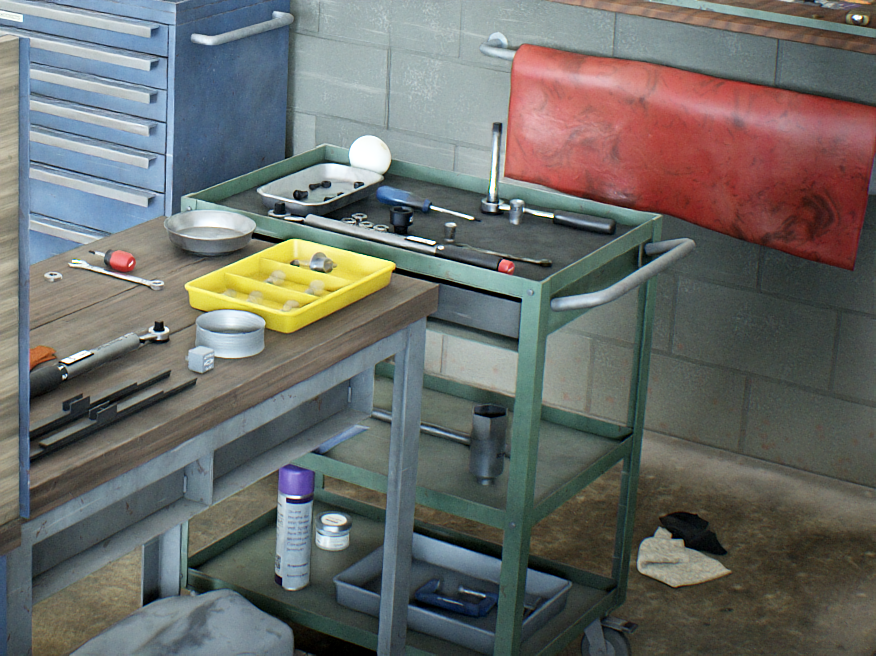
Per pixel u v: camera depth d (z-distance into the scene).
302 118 5.344
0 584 2.380
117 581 4.124
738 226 4.520
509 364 5.088
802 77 4.508
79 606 4.018
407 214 3.566
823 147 4.372
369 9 5.170
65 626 3.938
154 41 4.944
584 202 3.693
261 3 5.167
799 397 4.627
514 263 3.439
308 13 5.281
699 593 4.080
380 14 5.153
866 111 4.321
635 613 4.003
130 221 5.080
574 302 3.275
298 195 3.704
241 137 5.185
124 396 2.845
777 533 4.339
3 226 2.290
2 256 2.296
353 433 3.747
